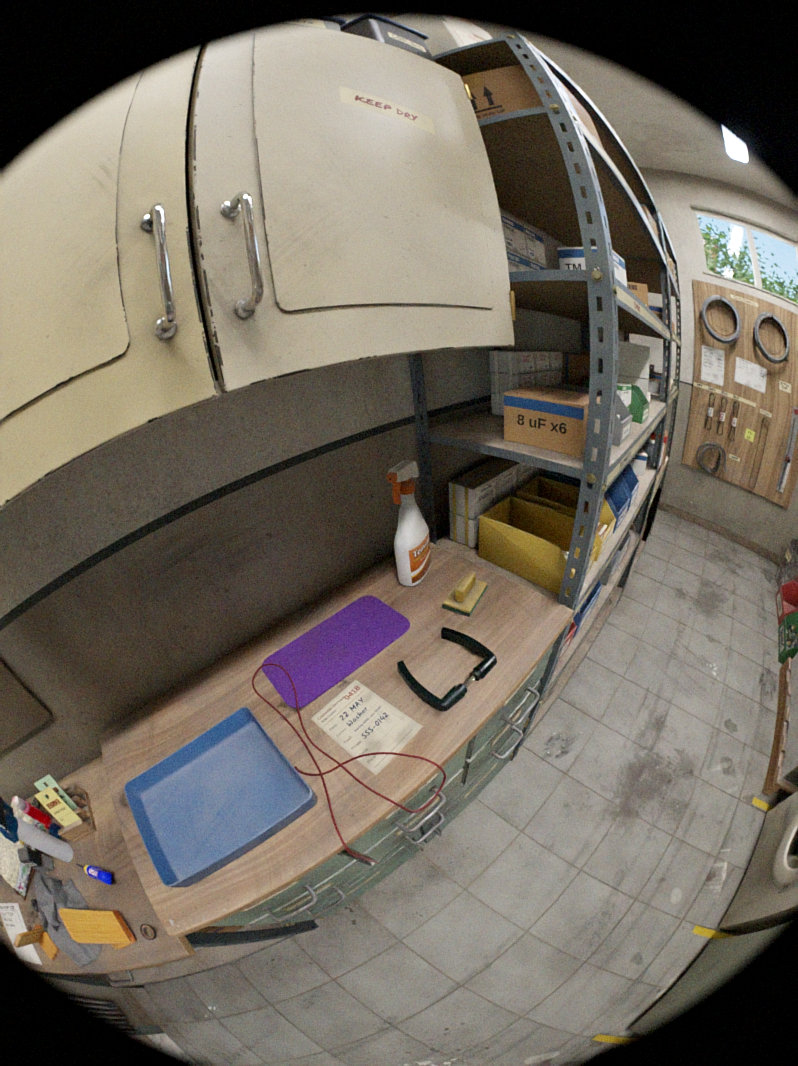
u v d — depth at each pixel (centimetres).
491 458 105.0
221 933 31.9
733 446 168.4
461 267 32.0
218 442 50.5
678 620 154.4
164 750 45.9
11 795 29.4
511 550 79.6
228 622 64.3
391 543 88.2
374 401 68.0
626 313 60.6
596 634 148.3
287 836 35.0
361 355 29.8
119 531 43.8
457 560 81.4
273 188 15.7
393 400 71.1
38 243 6.1
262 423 54.4
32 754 35.9
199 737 44.4
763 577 157.6
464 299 34.6
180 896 24.5
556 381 88.2
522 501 86.7
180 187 11.2
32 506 31.6
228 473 53.9
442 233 28.0
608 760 106.1
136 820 30.9
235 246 17.5
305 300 23.5
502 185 46.1
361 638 64.7
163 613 53.8
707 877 42.4
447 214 26.9
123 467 41.0
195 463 49.2
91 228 8.8
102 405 17.0
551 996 28.0
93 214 8.0
